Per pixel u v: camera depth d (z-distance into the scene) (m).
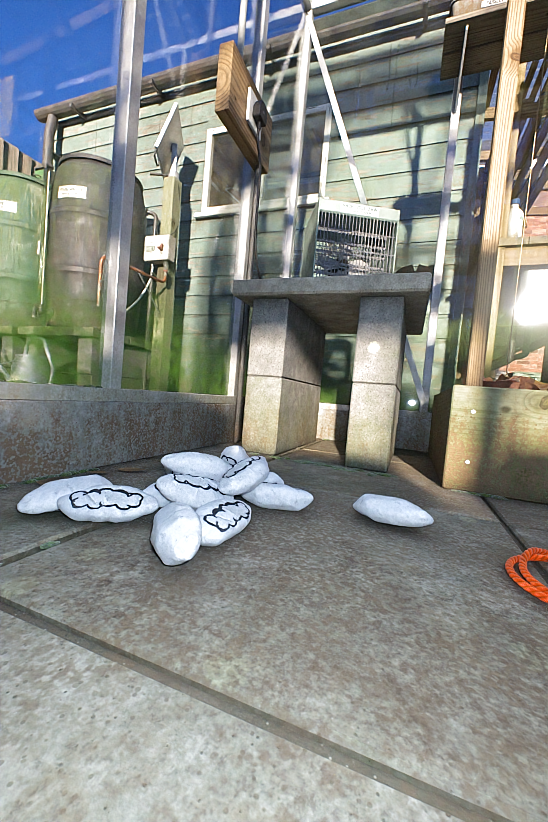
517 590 0.323
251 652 0.217
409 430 1.306
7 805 0.130
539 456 0.656
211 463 0.471
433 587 0.315
